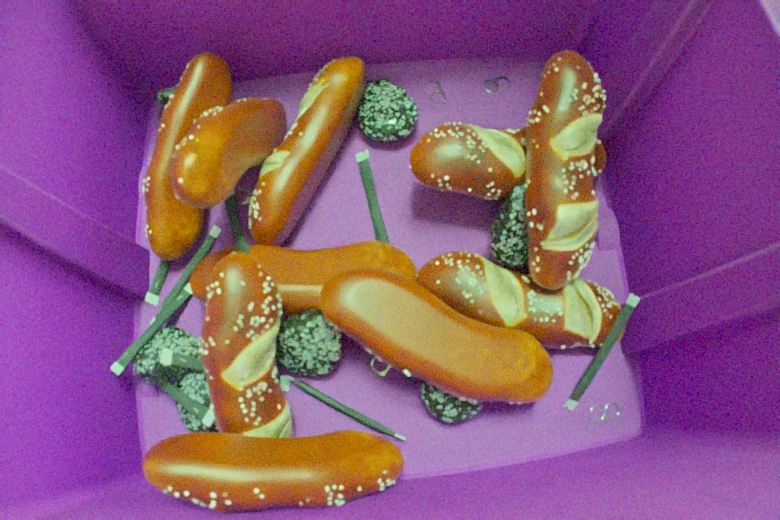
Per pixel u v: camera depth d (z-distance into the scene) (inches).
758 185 9.01
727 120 9.83
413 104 17.32
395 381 15.80
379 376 15.85
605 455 13.33
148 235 15.38
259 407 13.14
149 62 16.38
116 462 13.14
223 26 15.48
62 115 12.14
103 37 14.14
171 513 10.70
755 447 8.78
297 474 11.27
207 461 10.82
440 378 13.21
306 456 11.87
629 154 15.39
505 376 13.37
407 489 13.33
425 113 18.39
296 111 18.48
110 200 15.23
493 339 13.61
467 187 14.92
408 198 17.47
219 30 15.63
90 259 12.83
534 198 13.86
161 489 10.39
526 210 14.40
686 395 12.57
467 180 14.67
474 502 11.03
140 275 16.05
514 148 14.88
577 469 12.43
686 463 9.92
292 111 18.49
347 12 15.83
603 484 10.30
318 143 15.76
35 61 10.41
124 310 15.60
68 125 12.51
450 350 13.28
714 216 11.00
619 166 16.24
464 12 16.29
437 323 13.43
